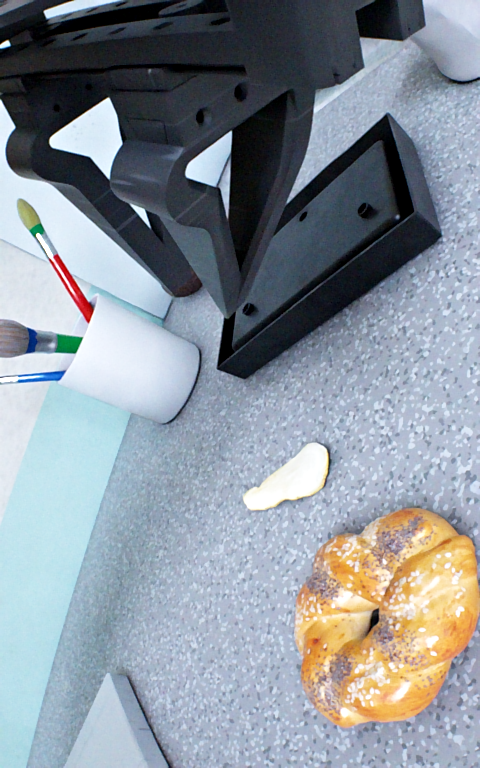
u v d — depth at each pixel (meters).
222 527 0.337
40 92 0.124
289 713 0.213
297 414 0.321
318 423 0.299
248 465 0.343
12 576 0.505
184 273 0.187
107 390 0.448
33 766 0.432
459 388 0.222
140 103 0.094
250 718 0.231
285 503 0.293
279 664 0.236
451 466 0.208
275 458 0.321
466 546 0.168
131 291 0.621
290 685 0.222
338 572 0.196
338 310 0.325
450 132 0.300
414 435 0.233
